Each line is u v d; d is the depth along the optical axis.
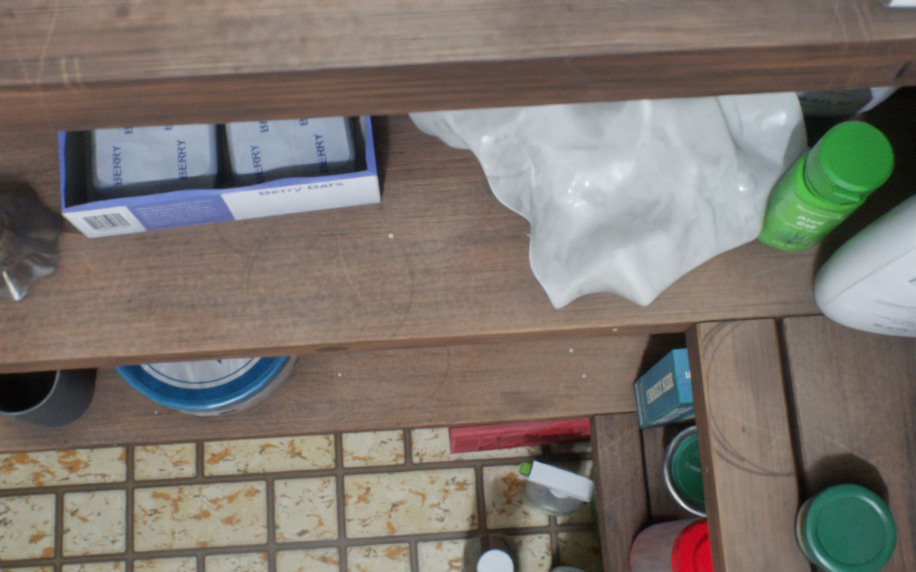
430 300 0.664
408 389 1.109
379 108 0.318
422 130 0.675
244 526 1.588
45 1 0.294
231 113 0.316
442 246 0.673
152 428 1.097
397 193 0.681
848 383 0.654
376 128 0.691
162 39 0.292
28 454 1.610
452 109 0.322
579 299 0.665
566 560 1.581
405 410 1.104
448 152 0.687
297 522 1.590
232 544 1.582
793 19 0.295
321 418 1.101
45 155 0.684
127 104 0.305
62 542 1.581
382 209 0.678
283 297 0.664
